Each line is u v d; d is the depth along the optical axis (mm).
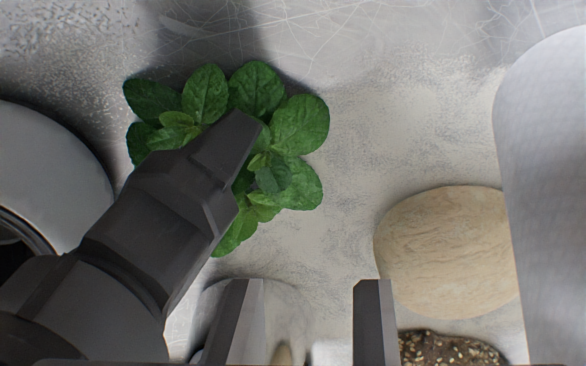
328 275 598
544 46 451
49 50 488
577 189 366
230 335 174
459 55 469
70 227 496
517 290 534
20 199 471
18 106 504
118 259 393
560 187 376
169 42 478
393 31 462
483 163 519
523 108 437
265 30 468
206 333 569
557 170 385
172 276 394
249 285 199
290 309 587
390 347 167
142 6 463
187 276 425
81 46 484
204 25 469
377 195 543
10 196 468
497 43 461
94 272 374
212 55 482
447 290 528
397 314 621
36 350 337
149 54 485
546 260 362
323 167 531
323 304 619
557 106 412
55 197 489
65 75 499
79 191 507
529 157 411
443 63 473
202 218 412
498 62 469
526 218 394
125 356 362
